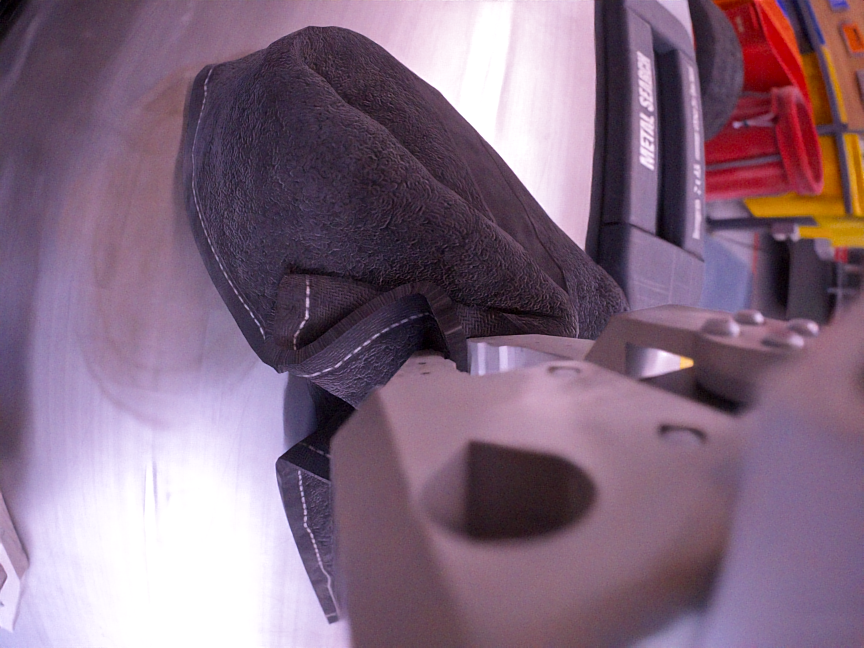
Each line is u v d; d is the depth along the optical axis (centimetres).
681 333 5.1
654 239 18.6
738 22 91.5
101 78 10.3
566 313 11.3
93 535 11.6
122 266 11.8
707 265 156.5
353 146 8.7
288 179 9.2
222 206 10.4
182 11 11.1
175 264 12.6
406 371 8.4
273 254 10.5
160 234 12.3
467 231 9.9
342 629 16.4
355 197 9.2
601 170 19.6
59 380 11.0
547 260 12.8
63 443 11.1
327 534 13.8
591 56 18.9
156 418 12.7
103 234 11.4
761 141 100.0
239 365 13.8
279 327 9.8
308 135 8.6
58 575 10.7
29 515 10.3
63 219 10.6
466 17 15.8
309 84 8.4
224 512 13.9
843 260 258.1
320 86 8.5
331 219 9.7
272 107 8.6
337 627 16.3
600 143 19.4
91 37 9.7
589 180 19.3
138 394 12.4
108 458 12.0
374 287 10.8
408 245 10.1
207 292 13.2
